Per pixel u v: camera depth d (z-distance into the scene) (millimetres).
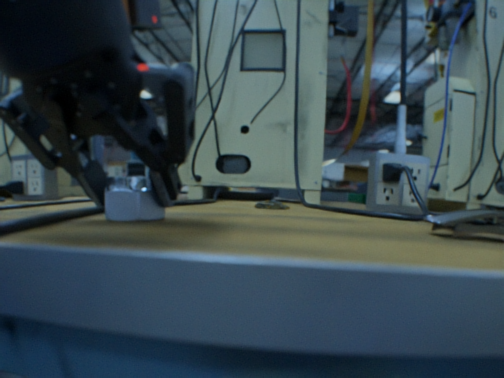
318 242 160
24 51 109
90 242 136
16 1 91
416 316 111
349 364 160
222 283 116
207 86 642
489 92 578
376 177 509
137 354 171
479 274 105
